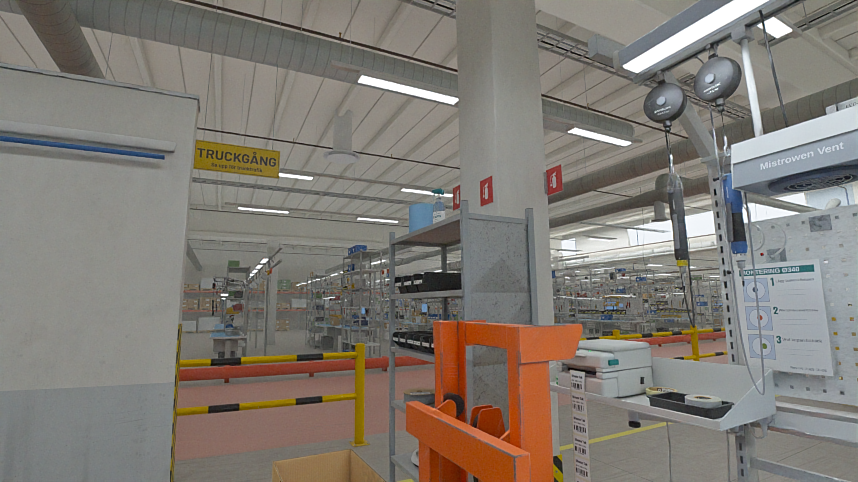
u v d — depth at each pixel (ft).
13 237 7.269
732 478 11.796
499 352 6.986
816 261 3.453
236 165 13.206
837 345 3.343
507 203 9.298
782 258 3.752
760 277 3.845
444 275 8.702
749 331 3.900
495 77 9.675
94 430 7.412
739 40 3.181
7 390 6.930
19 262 7.262
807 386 3.512
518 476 3.210
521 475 3.223
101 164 8.055
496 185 9.295
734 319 4.102
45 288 7.386
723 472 12.258
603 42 3.771
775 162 2.717
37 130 7.541
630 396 4.494
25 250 7.326
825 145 2.472
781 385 3.692
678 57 3.628
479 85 10.180
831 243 3.427
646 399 4.331
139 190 8.296
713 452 13.973
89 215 7.853
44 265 7.426
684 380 4.412
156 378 7.978
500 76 9.750
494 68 9.702
